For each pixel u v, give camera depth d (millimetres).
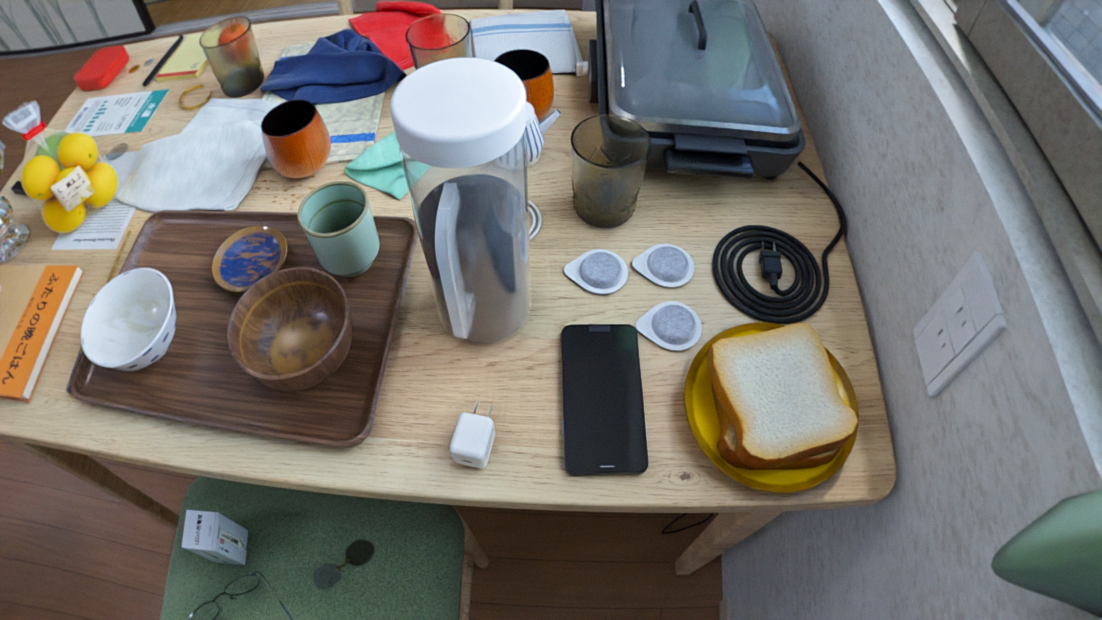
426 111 392
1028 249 374
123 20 2146
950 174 459
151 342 519
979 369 415
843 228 667
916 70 501
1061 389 317
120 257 659
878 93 586
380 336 594
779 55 861
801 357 533
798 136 669
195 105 812
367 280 630
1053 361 327
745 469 511
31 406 549
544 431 548
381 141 730
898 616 485
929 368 483
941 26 493
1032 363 349
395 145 732
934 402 481
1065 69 364
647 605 1093
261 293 555
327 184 591
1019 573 269
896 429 547
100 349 539
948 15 503
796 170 724
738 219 679
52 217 643
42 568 1074
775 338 542
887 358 577
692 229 671
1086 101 347
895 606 494
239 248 645
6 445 1228
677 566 1102
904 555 497
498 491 518
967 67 457
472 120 386
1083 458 293
